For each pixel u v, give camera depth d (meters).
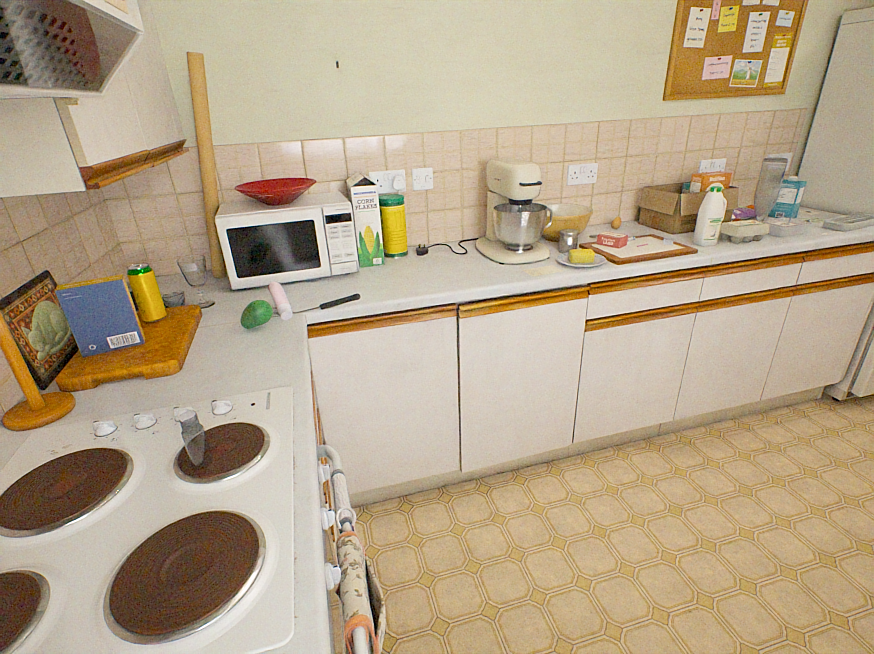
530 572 1.622
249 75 1.638
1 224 1.086
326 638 0.562
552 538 1.742
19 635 0.555
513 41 1.817
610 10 1.865
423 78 1.787
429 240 2.050
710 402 2.127
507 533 1.771
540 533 1.764
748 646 1.378
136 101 1.205
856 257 1.992
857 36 2.057
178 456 0.827
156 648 0.541
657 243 1.873
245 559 0.632
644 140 2.125
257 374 1.115
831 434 2.189
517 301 1.639
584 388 1.889
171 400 1.030
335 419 1.639
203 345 1.266
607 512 1.839
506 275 1.658
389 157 1.865
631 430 2.163
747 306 1.941
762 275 1.892
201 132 1.555
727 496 1.885
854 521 1.752
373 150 1.839
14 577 0.622
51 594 0.607
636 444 2.185
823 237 1.900
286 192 1.555
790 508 1.818
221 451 0.839
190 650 0.542
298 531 0.698
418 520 1.844
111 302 1.142
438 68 1.787
